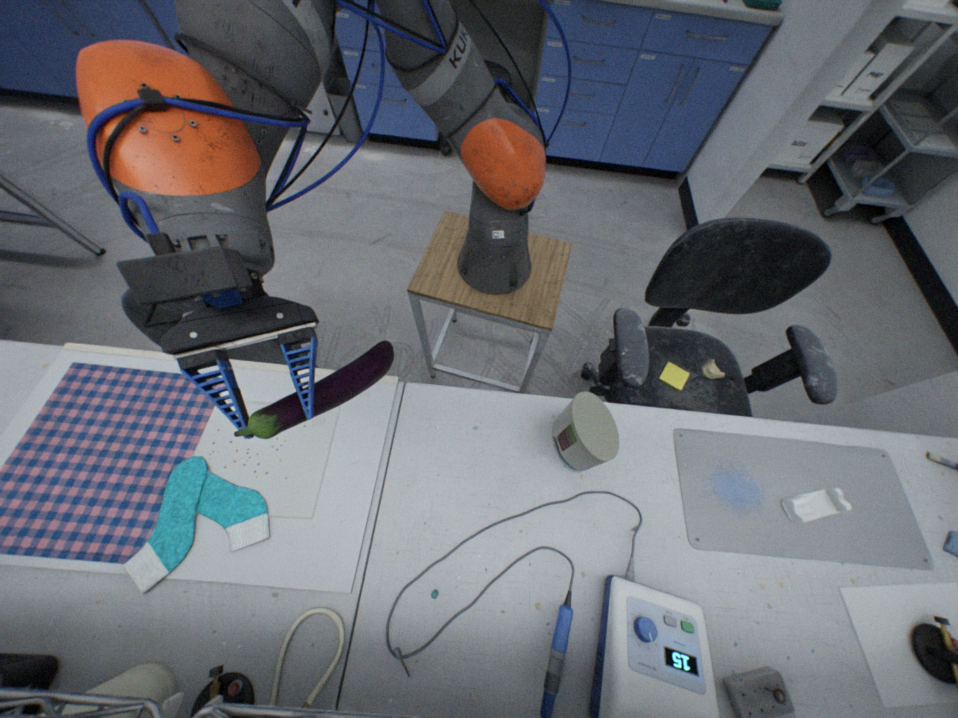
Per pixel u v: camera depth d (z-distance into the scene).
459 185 2.234
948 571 0.653
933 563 0.655
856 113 2.415
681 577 0.615
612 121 2.052
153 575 0.550
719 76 1.811
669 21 1.634
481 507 0.640
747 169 1.769
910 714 0.555
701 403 1.085
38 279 1.712
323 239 1.957
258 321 0.341
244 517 0.594
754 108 1.722
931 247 2.110
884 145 2.434
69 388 0.670
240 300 0.328
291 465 0.641
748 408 1.102
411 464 0.663
